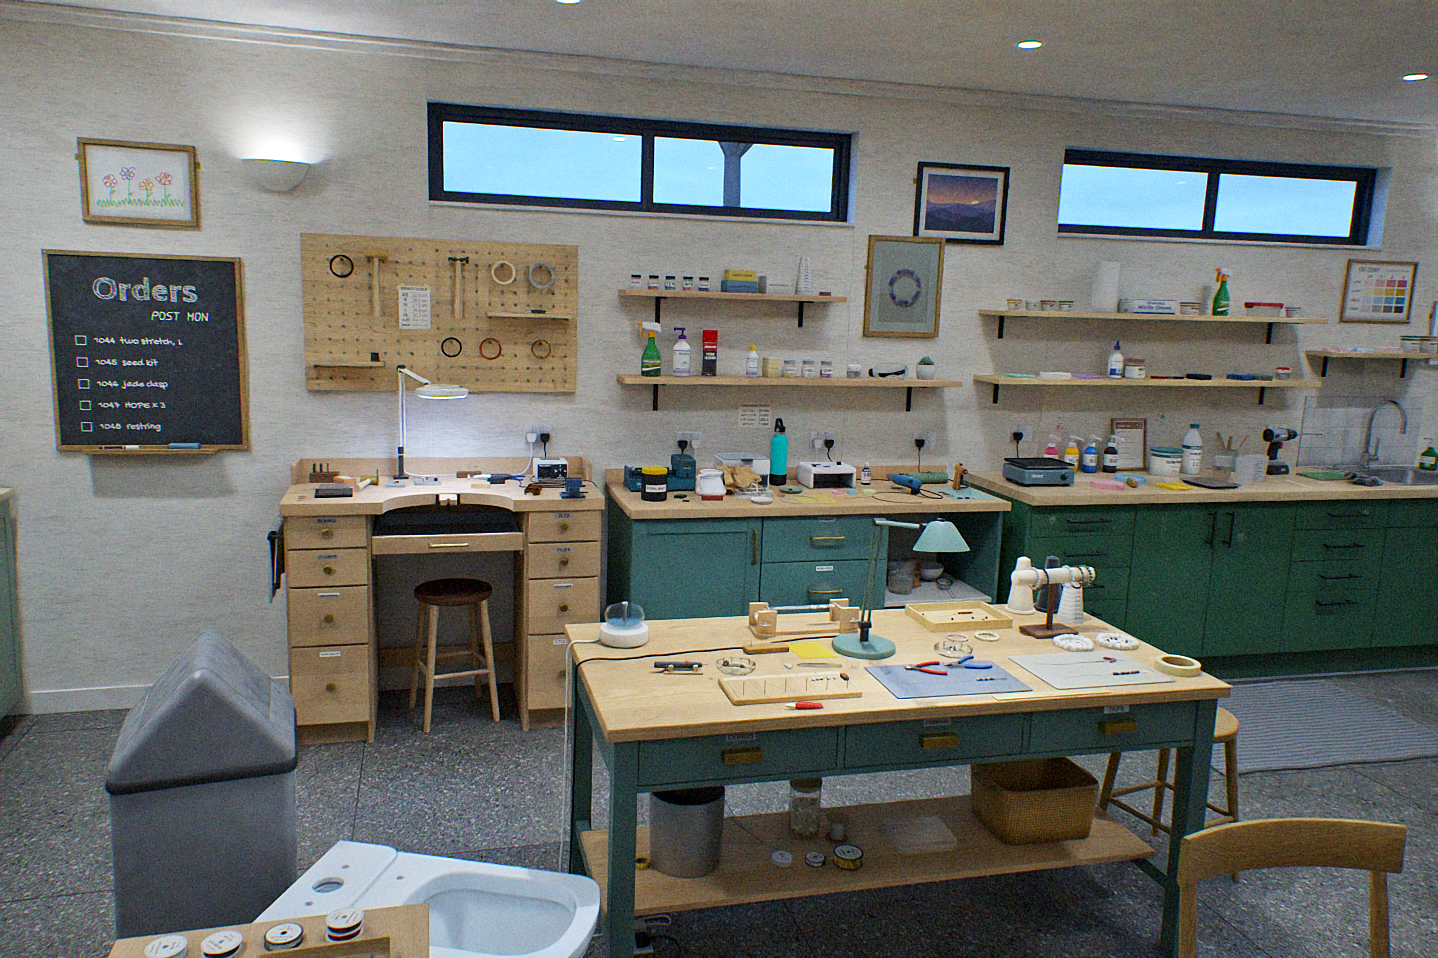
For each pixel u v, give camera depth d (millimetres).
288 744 2454
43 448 4067
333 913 1660
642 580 4140
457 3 3542
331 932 1633
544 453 4543
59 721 4150
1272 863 1961
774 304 4686
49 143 3906
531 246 4353
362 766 3834
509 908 2458
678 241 4533
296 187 4130
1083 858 2941
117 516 4170
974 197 4824
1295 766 4083
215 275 4098
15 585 4068
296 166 4041
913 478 4581
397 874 2432
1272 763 4111
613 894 2434
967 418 5015
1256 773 4034
